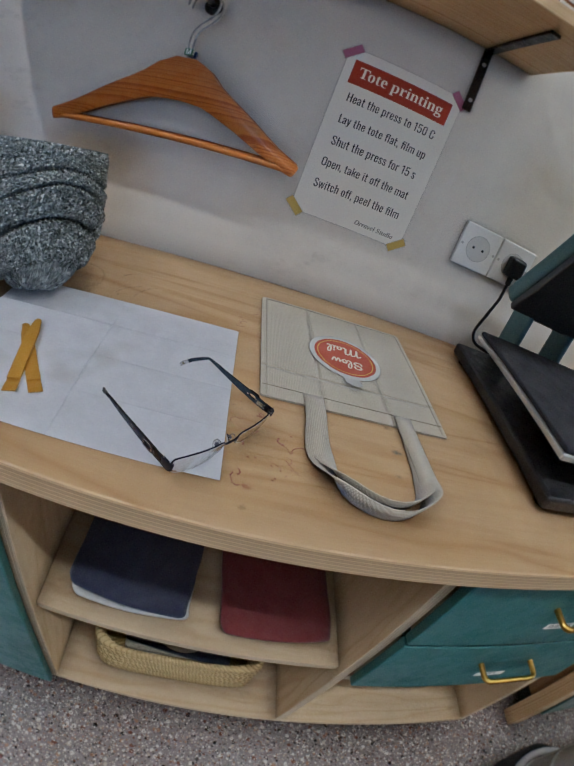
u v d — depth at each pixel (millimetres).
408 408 566
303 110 623
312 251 756
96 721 721
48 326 456
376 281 784
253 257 764
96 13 517
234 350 548
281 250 756
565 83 557
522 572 375
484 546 393
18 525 432
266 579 706
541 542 422
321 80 595
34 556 504
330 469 412
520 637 511
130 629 558
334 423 489
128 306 552
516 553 396
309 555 340
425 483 439
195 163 671
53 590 558
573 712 996
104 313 519
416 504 418
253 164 673
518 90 577
